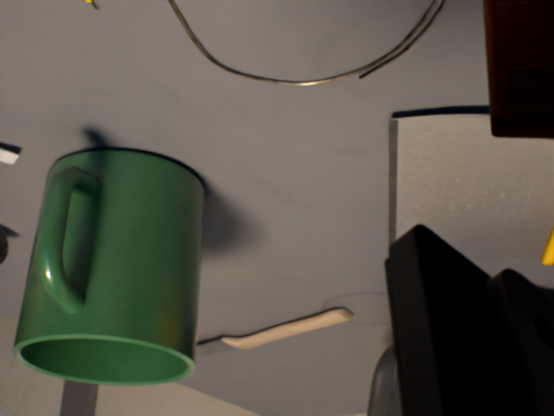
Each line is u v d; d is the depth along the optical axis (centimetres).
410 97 38.0
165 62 36.4
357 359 73.1
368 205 47.5
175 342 40.3
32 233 52.6
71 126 41.3
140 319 39.4
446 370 11.1
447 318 12.0
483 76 36.4
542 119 19.8
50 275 36.9
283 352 72.1
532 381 11.0
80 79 37.8
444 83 37.0
